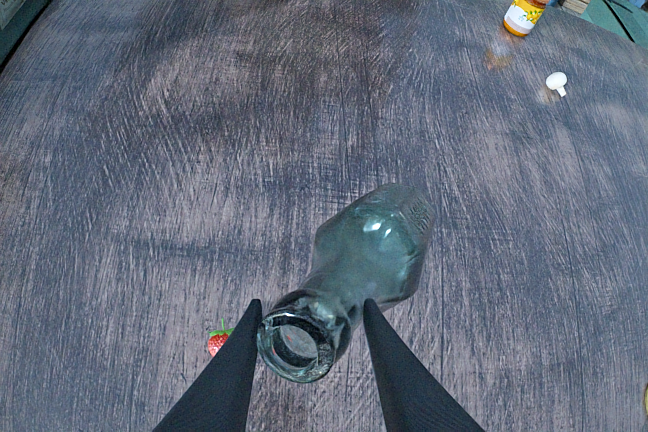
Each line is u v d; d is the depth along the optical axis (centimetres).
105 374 34.9
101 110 50.3
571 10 203.6
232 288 41.9
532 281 47.6
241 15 63.8
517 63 69.8
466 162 55.2
